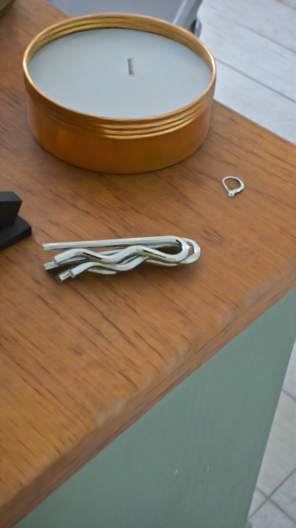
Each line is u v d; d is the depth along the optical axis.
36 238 0.388
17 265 0.375
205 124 0.438
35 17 0.527
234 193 0.418
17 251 0.381
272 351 0.470
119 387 0.331
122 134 0.406
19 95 0.467
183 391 0.400
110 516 0.415
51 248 0.368
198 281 0.374
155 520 0.473
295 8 2.061
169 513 0.486
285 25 2.009
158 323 0.355
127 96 0.431
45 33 0.452
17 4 0.536
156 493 0.450
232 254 0.388
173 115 0.408
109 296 0.365
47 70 0.443
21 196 0.408
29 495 0.305
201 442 0.461
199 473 0.489
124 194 0.414
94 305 0.361
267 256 0.388
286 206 0.414
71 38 0.467
